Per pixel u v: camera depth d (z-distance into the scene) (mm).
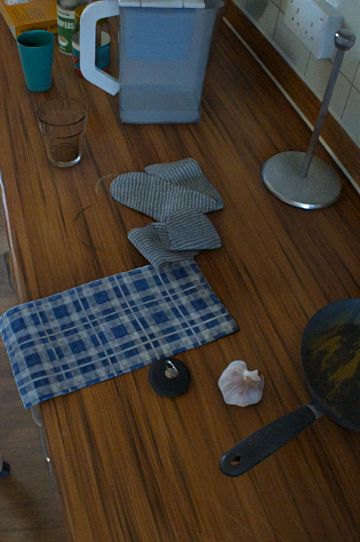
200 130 1058
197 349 747
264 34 1217
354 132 984
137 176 947
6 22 1207
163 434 665
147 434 663
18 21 1221
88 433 657
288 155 1014
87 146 998
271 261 859
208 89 1155
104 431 660
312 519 610
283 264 858
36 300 765
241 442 599
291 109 1136
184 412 686
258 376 650
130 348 734
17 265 810
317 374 732
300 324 788
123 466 635
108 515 596
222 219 908
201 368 728
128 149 1002
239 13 1296
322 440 676
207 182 957
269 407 700
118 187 928
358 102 954
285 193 945
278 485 634
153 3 866
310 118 1098
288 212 934
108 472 628
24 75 1083
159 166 954
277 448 604
